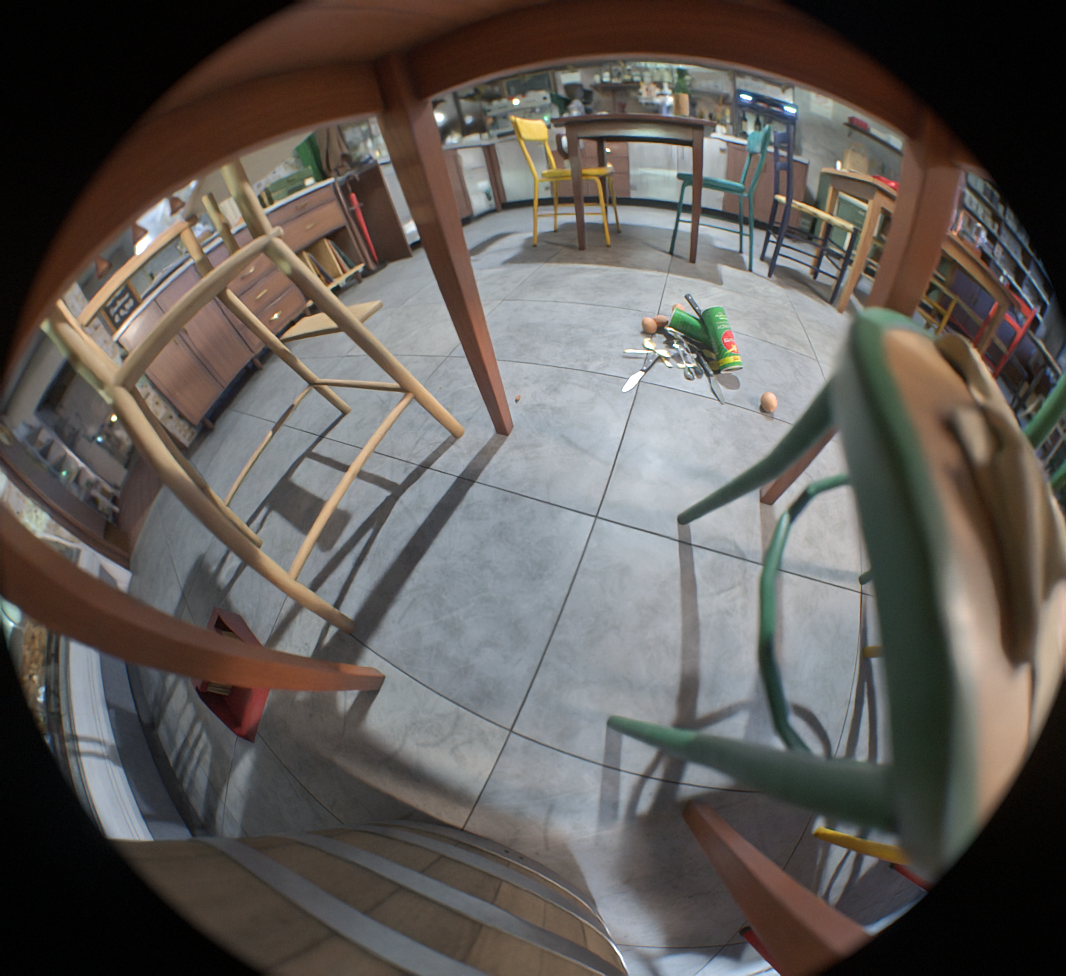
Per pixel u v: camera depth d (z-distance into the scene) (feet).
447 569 1.820
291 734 1.299
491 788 1.149
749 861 0.358
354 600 1.784
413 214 0.905
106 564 1.770
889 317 0.317
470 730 1.332
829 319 2.831
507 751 1.256
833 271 4.086
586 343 2.766
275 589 1.893
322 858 0.385
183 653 0.423
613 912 0.603
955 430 0.169
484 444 2.273
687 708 1.243
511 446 2.226
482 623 1.630
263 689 1.455
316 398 3.143
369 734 1.329
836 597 1.319
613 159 5.575
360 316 1.411
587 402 2.349
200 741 1.122
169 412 3.198
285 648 1.636
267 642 1.669
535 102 4.293
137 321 1.413
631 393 2.344
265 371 4.309
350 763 1.222
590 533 1.817
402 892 0.365
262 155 0.509
